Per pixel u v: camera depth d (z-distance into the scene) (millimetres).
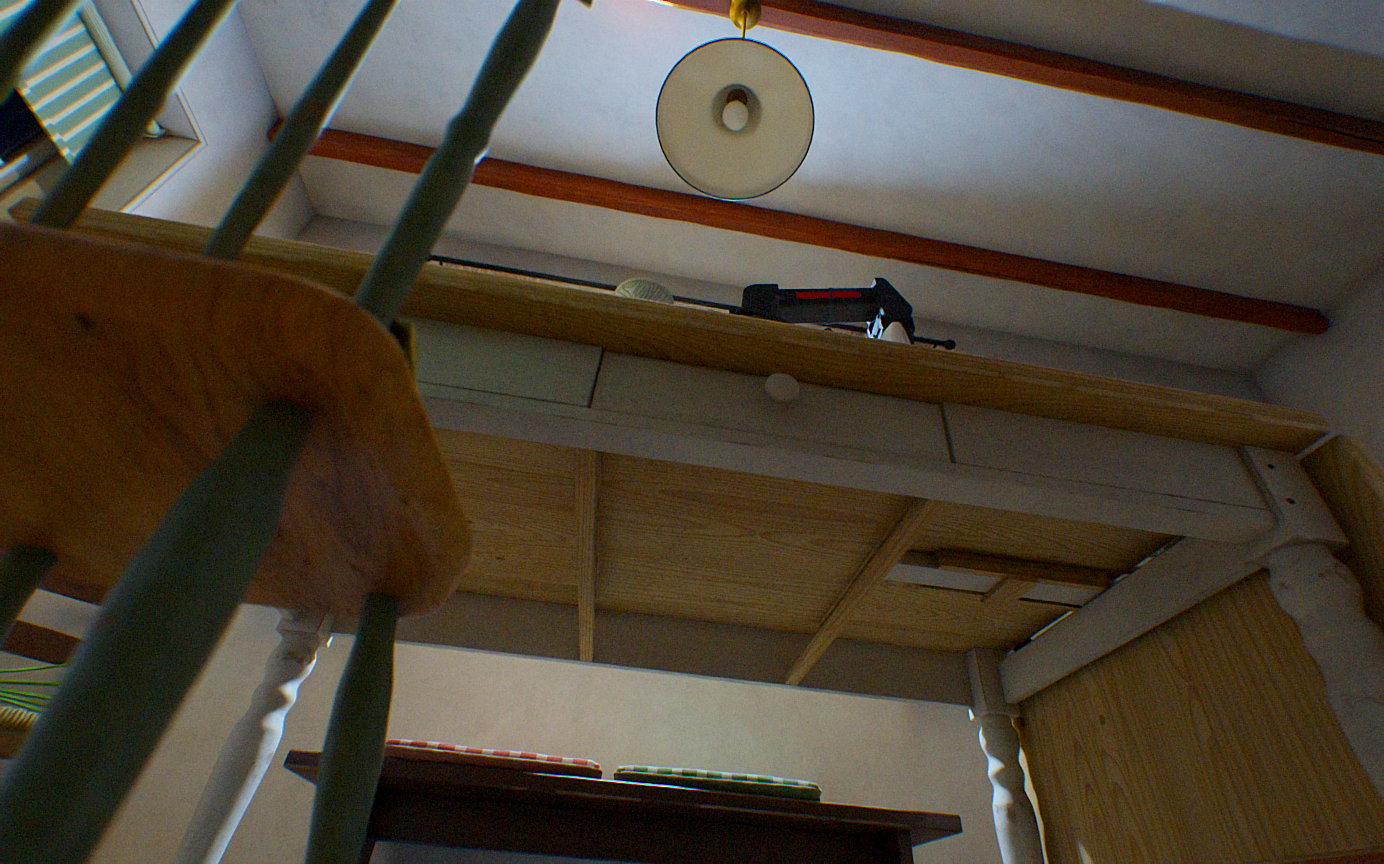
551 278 2426
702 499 795
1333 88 2010
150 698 222
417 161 2284
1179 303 2560
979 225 2454
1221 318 2613
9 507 448
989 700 1252
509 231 2602
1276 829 754
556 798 1243
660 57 2057
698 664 1246
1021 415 758
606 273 2662
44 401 350
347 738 467
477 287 665
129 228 635
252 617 1620
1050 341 2872
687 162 1513
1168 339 2832
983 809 1623
